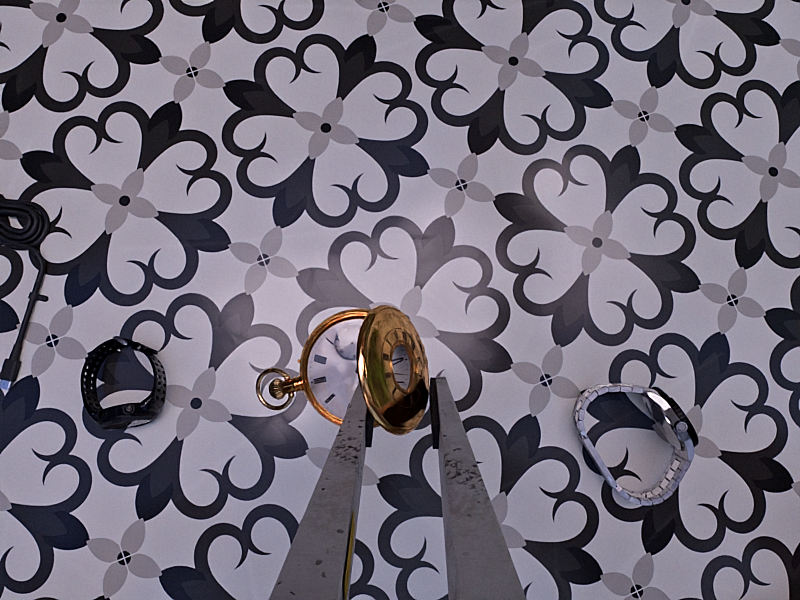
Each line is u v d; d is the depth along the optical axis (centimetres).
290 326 37.0
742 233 39.5
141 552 34.5
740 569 36.2
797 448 37.5
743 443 37.4
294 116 39.1
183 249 37.4
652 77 40.9
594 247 38.8
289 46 39.9
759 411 37.7
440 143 39.4
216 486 35.3
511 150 39.5
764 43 41.8
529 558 35.6
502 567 11.6
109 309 36.6
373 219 38.3
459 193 38.9
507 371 37.3
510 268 38.3
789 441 37.5
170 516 34.9
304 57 39.8
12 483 34.7
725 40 41.7
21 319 36.2
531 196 39.1
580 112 40.2
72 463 35.1
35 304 36.4
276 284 37.4
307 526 12.7
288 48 39.8
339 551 11.9
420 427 36.5
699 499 36.7
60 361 35.9
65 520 34.6
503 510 36.0
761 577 36.2
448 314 37.6
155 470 35.3
